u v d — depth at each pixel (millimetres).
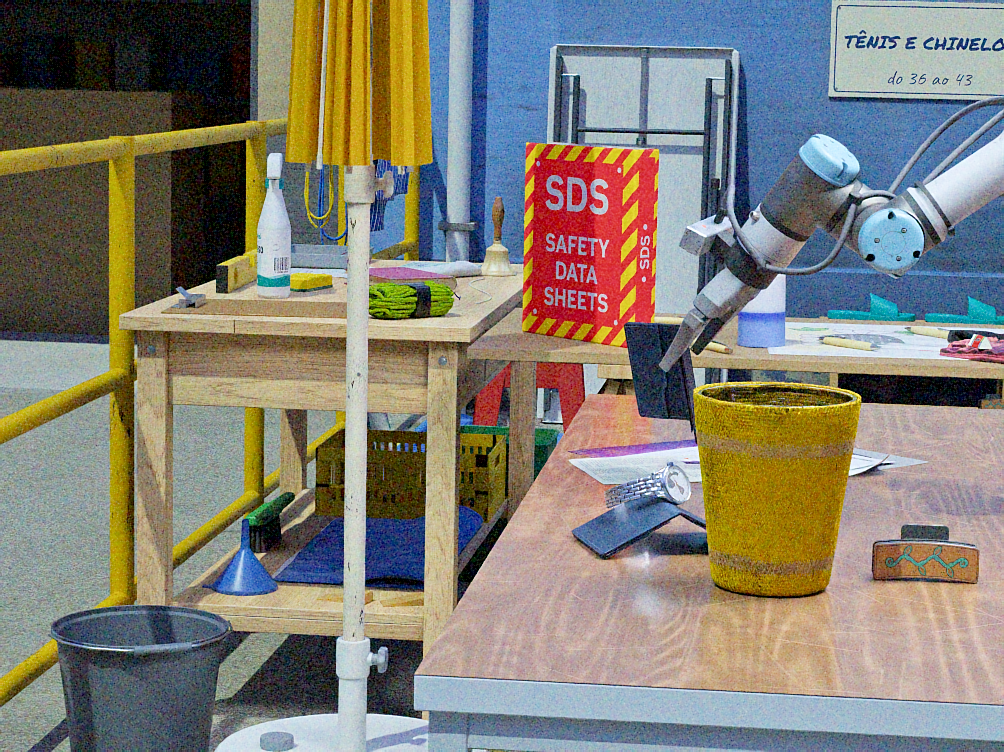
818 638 1968
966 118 7489
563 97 7604
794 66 7535
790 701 1797
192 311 4090
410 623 4087
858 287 7593
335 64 3382
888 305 7442
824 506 2100
